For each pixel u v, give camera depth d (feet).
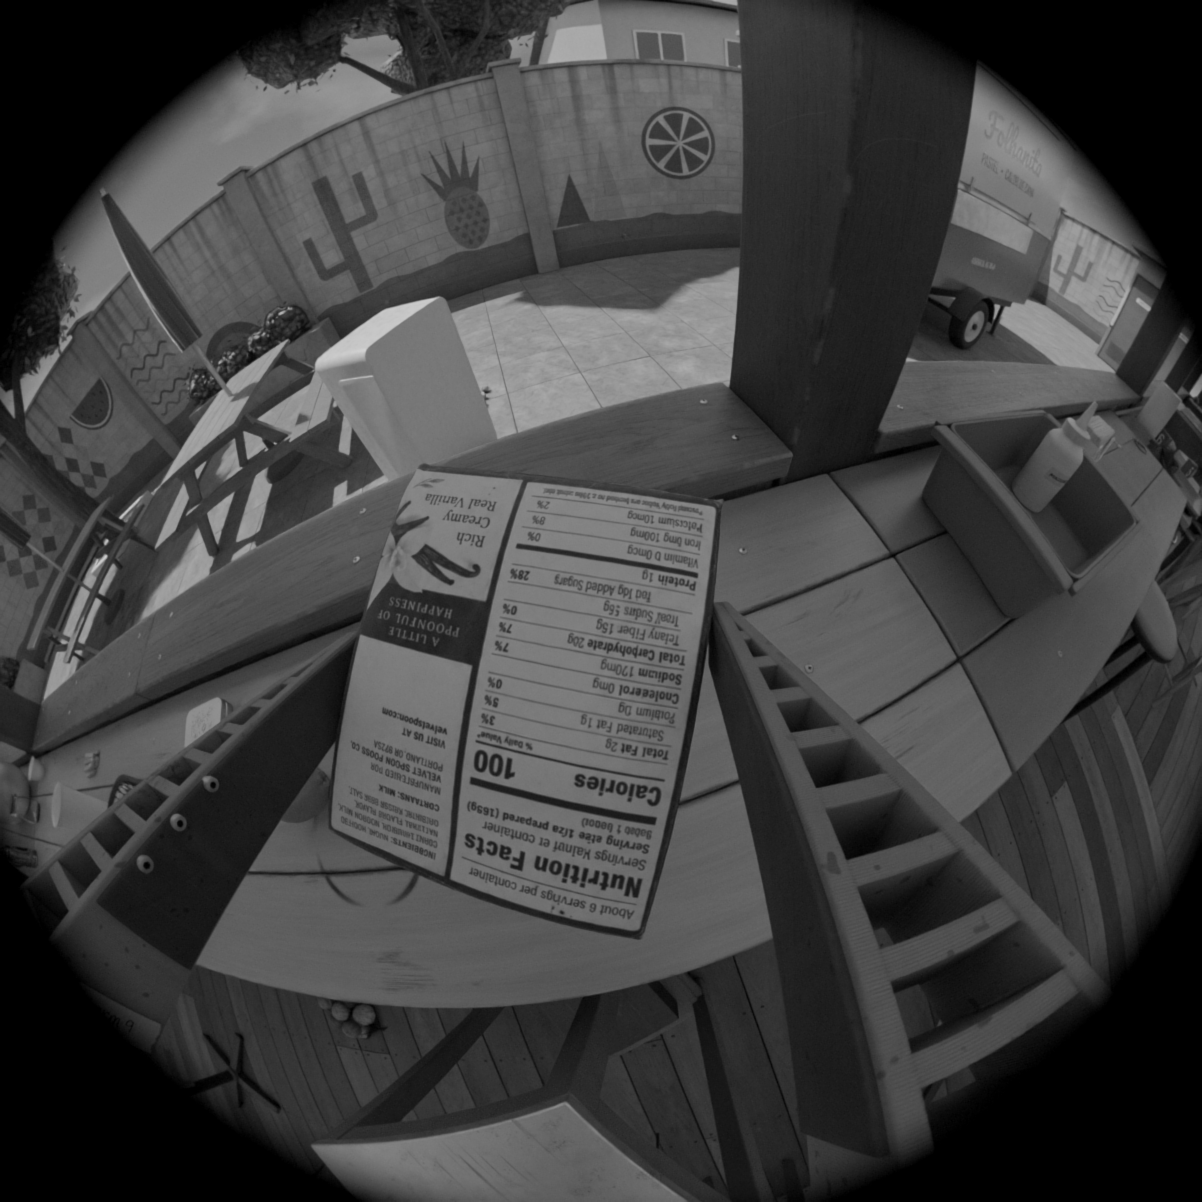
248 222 6.579
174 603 1.275
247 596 1.185
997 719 0.772
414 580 0.289
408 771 0.259
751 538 1.209
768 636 1.036
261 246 7.624
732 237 13.177
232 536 6.947
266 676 1.175
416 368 4.394
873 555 1.117
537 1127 0.424
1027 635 0.866
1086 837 1.933
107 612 6.573
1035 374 1.467
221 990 2.108
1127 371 1.489
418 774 0.259
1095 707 2.698
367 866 0.819
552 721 0.260
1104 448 0.972
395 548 0.299
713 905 0.711
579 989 0.631
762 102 0.448
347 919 0.732
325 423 5.737
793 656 0.996
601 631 0.271
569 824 0.249
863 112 0.294
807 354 0.904
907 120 0.280
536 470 1.256
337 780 0.263
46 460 4.911
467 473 0.316
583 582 0.278
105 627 6.620
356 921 0.730
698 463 1.182
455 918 0.743
